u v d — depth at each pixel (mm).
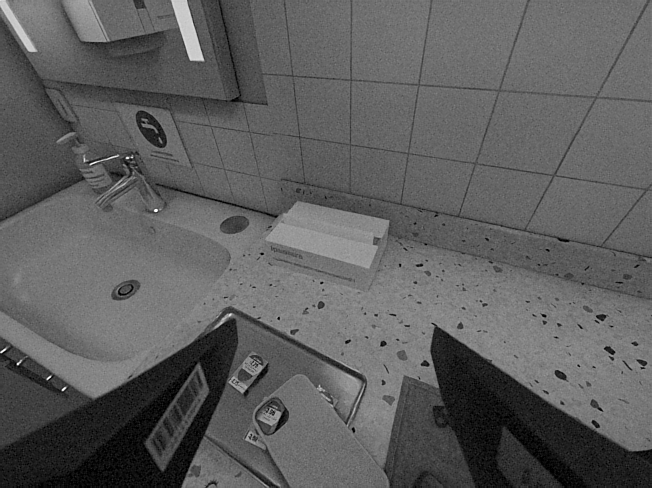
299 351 409
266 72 485
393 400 361
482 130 404
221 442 333
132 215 777
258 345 419
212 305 479
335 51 420
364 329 434
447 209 504
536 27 319
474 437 73
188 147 688
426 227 535
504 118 385
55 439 50
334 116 484
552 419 58
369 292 483
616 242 422
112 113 728
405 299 470
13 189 776
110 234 877
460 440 80
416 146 457
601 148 361
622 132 344
